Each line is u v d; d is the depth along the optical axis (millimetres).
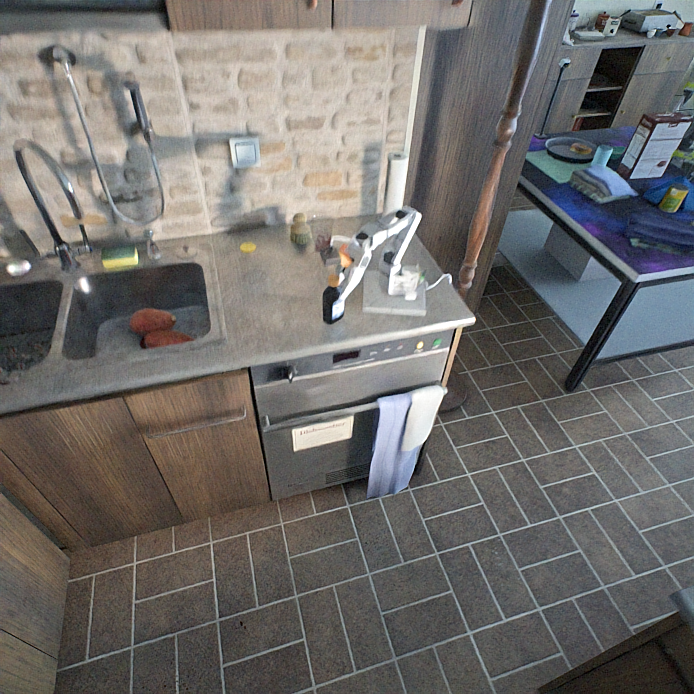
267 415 1377
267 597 1613
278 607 1592
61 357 1148
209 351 1182
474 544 1765
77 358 1253
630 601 1647
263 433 1434
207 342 1201
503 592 1651
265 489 1676
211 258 1458
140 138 1261
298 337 1229
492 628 1571
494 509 1866
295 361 1250
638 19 3797
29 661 1240
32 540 1361
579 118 4263
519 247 2782
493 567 1709
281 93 1335
